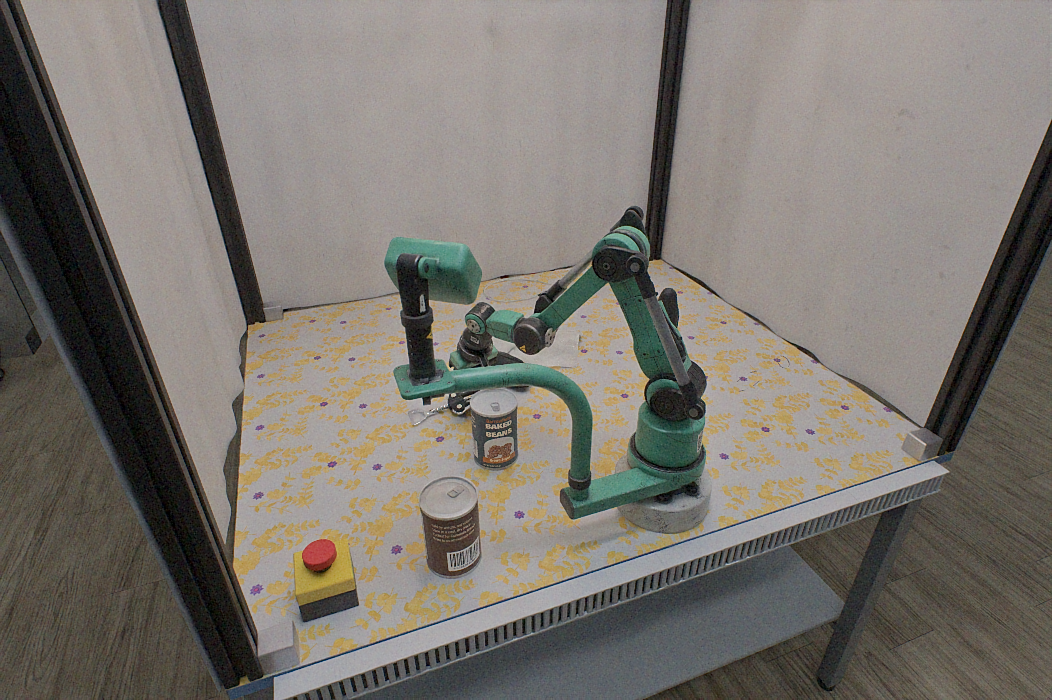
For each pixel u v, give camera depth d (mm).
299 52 1238
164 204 865
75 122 571
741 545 848
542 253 1660
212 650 628
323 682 673
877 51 1019
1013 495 1890
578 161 1577
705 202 1543
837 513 908
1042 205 785
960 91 907
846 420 1081
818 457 994
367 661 694
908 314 1060
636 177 1657
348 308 1493
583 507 785
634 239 743
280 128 1297
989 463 2021
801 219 1233
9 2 360
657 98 1570
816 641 1464
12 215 390
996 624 1501
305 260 1449
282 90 1264
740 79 1342
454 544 758
